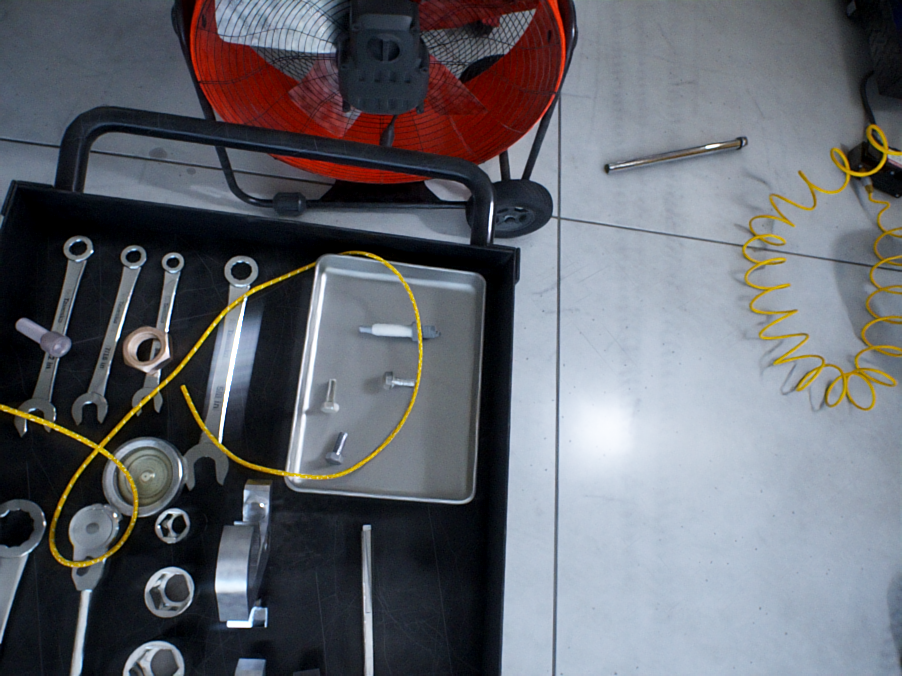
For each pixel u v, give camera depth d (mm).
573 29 1008
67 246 477
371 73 959
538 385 1355
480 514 475
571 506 1284
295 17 1003
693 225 1560
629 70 1687
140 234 498
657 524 1303
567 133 1582
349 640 432
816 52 1843
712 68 1744
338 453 458
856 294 1583
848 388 1490
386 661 432
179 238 502
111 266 486
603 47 1697
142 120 475
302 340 493
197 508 442
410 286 520
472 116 1307
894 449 1459
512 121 1213
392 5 868
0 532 411
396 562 454
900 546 1383
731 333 1480
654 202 1562
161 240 499
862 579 1343
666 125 1648
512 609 1201
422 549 460
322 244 504
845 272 1599
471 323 518
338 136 1290
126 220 485
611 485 1313
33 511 413
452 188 1473
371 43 892
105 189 1326
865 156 1655
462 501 446
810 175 1682
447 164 509
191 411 462
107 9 1468
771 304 1527
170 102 1418
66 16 1443
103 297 477
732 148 1636
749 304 1515
